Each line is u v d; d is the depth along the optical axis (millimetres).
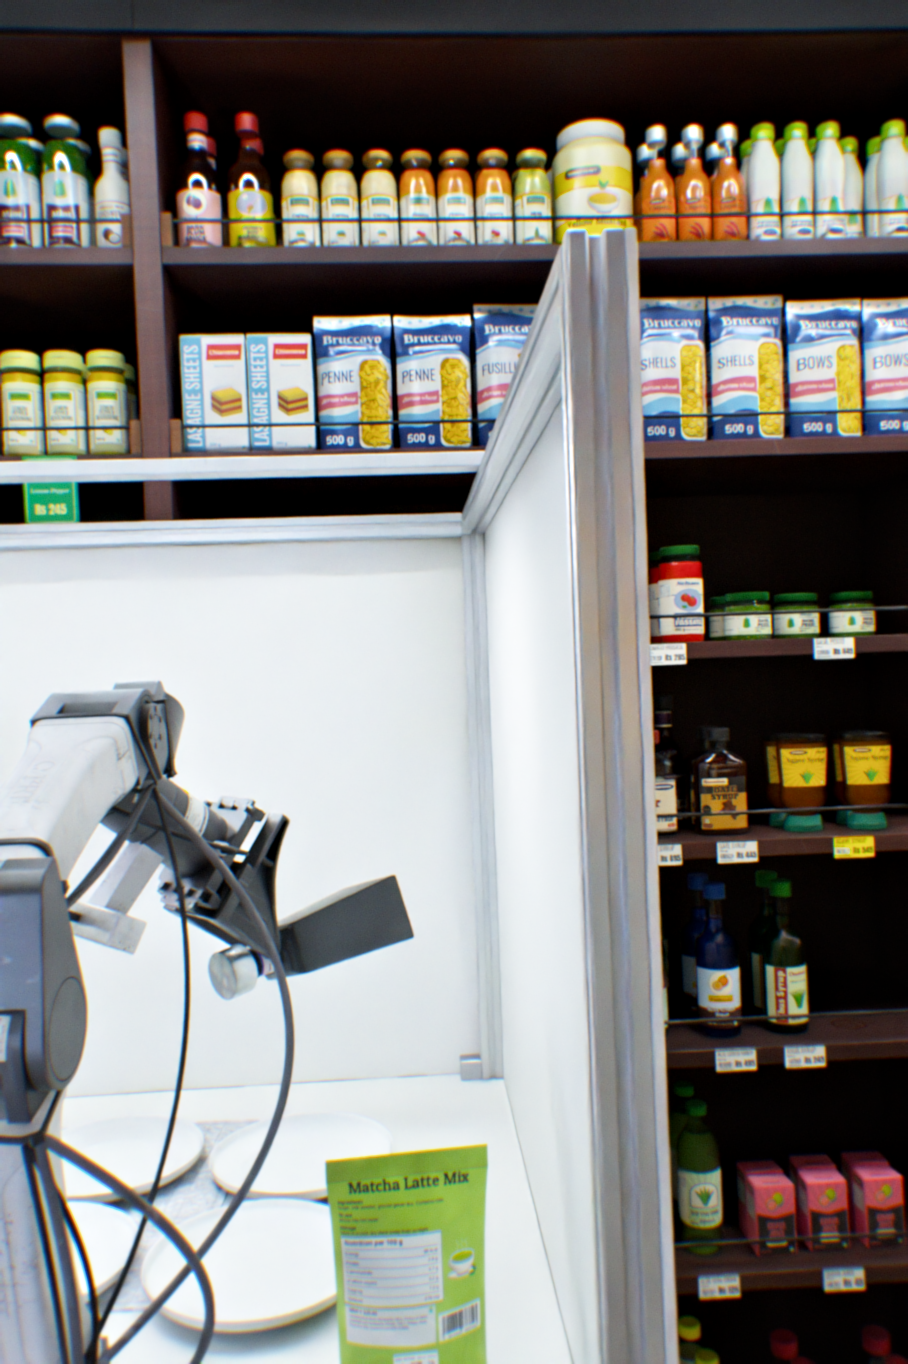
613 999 552
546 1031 1004
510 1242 1097
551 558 855
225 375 1624
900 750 1913
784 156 1694
